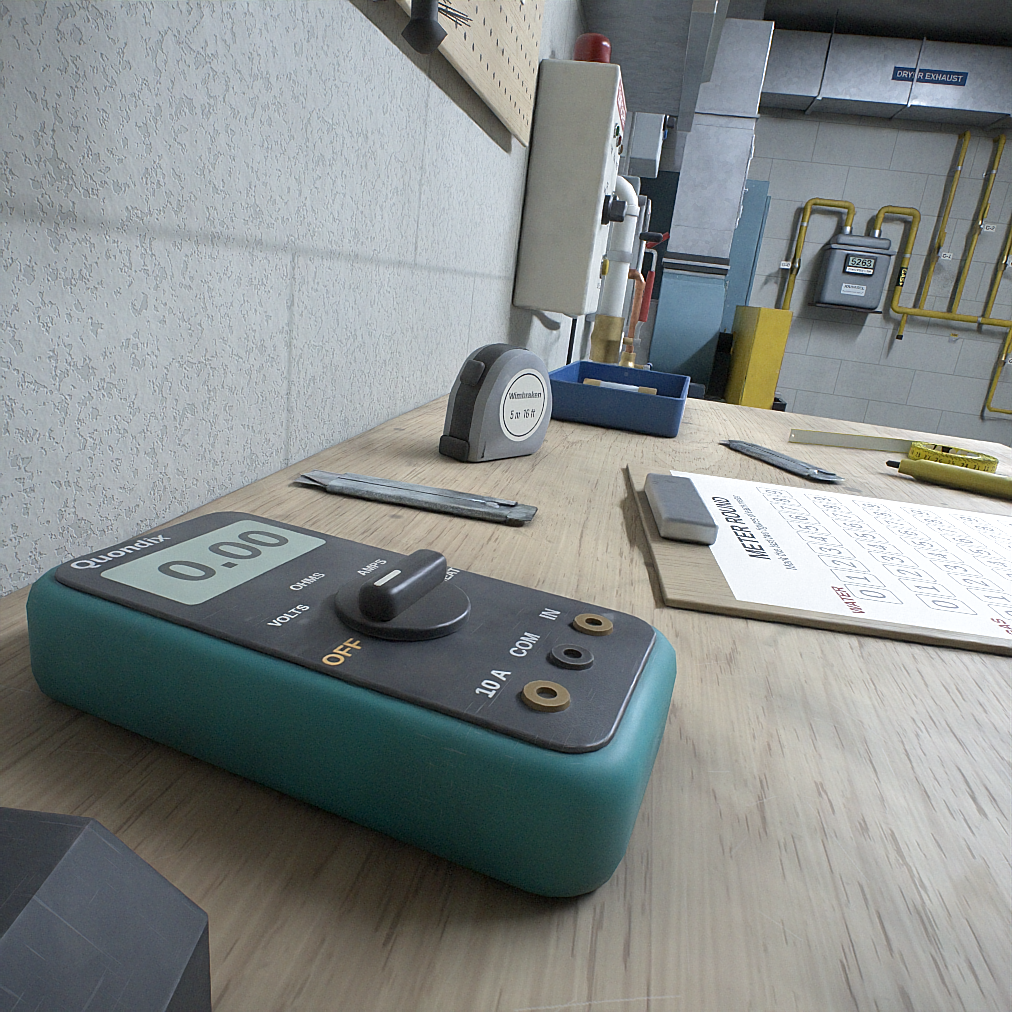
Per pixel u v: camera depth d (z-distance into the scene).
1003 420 4.113
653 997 0.124
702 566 0.320
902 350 4.116
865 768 0.195
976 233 3.791
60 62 0.220
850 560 0.351
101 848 0.084
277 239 0.363
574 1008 0.120
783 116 3.916
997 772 0.201
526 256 0.958
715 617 0.279
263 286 0.358
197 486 0.332
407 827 0.143
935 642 0.277
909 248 3.868
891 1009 0.126
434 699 0.143
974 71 3.445
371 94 0.441
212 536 0.208
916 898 0.152
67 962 0.074
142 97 0.256
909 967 0.135
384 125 0.468
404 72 0.485
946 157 3.822
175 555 0.193
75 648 0.167
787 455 0.620
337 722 0.144
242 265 0.337
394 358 0.563
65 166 0.229
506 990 0.122
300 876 0.139
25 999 0.069
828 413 4.285
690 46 1.173
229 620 0.163
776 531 0.383
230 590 0.177
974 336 4.026
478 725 0.139
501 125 0.765
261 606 0.171
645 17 1.148
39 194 0.221
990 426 4.135
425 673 0.152
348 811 0.148
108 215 0.251
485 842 0.137
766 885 0.151
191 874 0.136
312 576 0.191
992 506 0.526
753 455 0.590
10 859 0.078
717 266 2.852
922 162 3.850
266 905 0.132
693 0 1.030
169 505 0.313
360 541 0.310
